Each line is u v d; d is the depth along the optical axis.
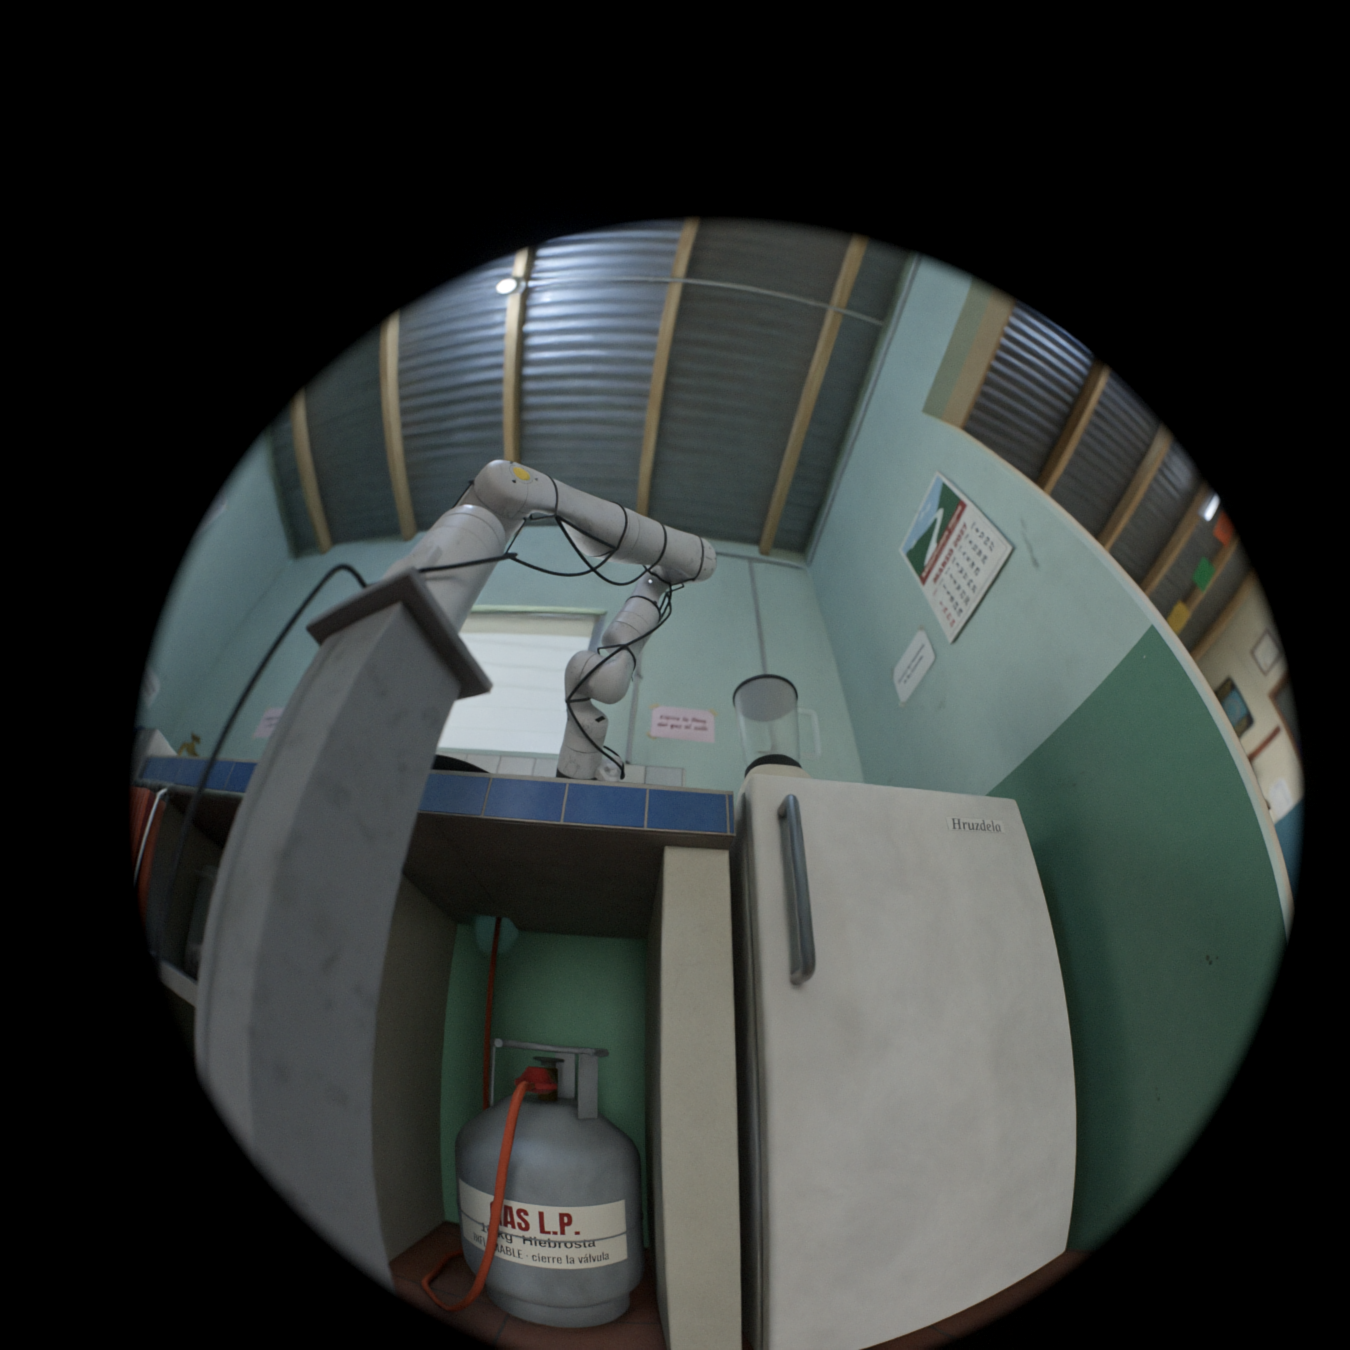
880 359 1.144
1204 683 0.426
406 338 0.886
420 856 0.666
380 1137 0.508
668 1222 0.383
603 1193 0.487
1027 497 0.682
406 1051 0.683
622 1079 0.922
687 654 1.625
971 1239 0.332
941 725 1.062
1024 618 0.757
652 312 1.074
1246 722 1.877
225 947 0.148
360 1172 0.156
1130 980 0.471
